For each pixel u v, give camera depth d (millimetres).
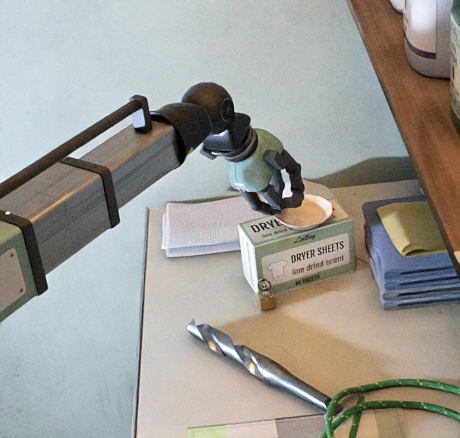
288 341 1492
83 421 2206
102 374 2134
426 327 1486
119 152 1203
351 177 1895
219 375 1444
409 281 1500
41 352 2095
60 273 1988
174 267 1690
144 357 1496
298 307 1560
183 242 1701
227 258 1697
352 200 1813
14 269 1053
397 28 1419
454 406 1340
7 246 1037
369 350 1456
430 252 1507
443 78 1263
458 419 1313
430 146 1117
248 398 1396
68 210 1113
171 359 1485
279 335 1507
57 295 2017
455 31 1078
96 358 2110
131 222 1930
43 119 1803
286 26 1726
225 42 1738
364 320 1516
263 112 1814
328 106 1812
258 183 1420
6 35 1714
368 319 1517
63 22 1706
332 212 1551
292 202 1493
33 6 1689
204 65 1759
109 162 1183
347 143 1855
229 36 1732
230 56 1752
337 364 1437
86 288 2010
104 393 2164
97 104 1792
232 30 1726
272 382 1394
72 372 2128
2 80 1759
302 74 1776
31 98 1780
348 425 1330
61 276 1992
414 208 1602
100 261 1976
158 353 1501
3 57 1736
